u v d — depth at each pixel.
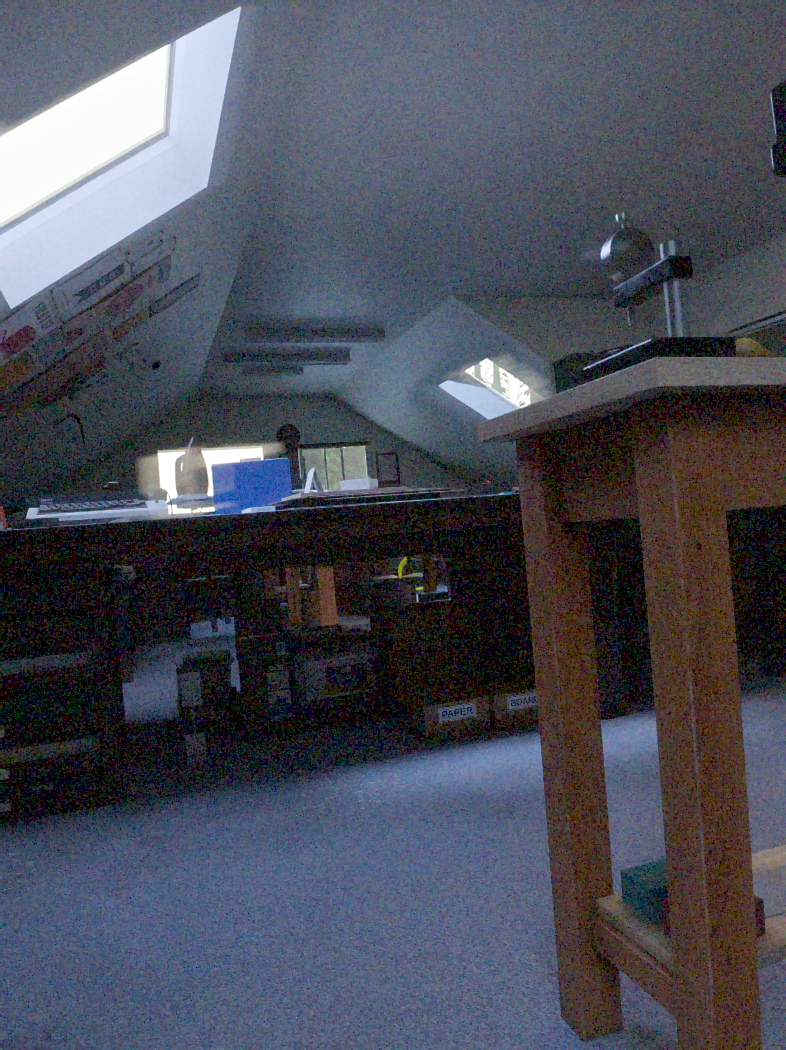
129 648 4.252
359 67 2.955
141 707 3.557
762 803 1.819
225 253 4.550
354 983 1.230
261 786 2.278
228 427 9.736
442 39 2.819
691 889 0.799
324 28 2.699
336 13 2.623
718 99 3.384
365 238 4.746
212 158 3.115
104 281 3.506
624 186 4.263
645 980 0.926
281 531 2.419
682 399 0.790
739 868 0.793
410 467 10.447
